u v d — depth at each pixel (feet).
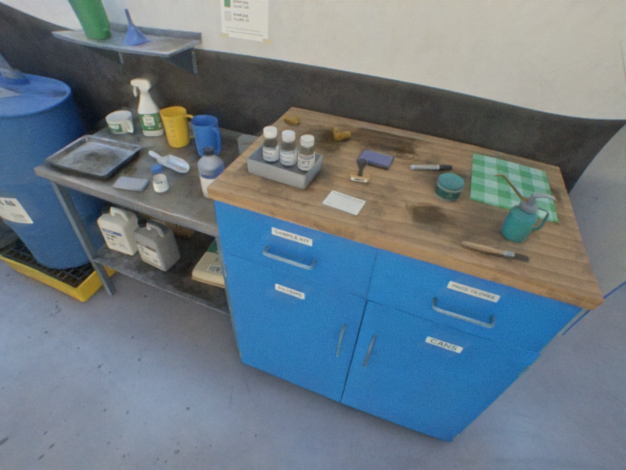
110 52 5.162
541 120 3.761
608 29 3.216
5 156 4.968
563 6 3.188
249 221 3.433
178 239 6.522
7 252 6.824
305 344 4.543
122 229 5.739
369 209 3.166
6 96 5.274
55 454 4.766
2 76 5.637
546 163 4.024
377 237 2.910
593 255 4.878
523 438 5.123
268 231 3.421
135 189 4.392
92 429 4.954
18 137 4.897
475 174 3.664
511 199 3.361
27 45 5.958
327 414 5.337
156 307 6.634
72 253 6.413
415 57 3.872
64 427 4.976
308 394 5.557
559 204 3.367
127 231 5.854
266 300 4.228
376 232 2.939
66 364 5.656
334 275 3.468
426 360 3.788
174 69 5.144
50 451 4.794
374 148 4.000
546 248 2.880
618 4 3.143
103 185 4.482
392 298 3.362
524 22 3.304
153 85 5.476
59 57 5.842
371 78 4.205
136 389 5.444
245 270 3.992
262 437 5.043
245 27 4.356
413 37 3.747
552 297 2.624
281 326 4.484
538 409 5.448
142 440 4.884
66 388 5.368
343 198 3.260
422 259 2.879
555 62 3.406
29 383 5.426
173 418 5.158
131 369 5.688
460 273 2.865
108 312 6.482
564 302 2.611
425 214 3.142
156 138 5.440
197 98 5.330
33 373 5.536
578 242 2.954
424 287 3.115
